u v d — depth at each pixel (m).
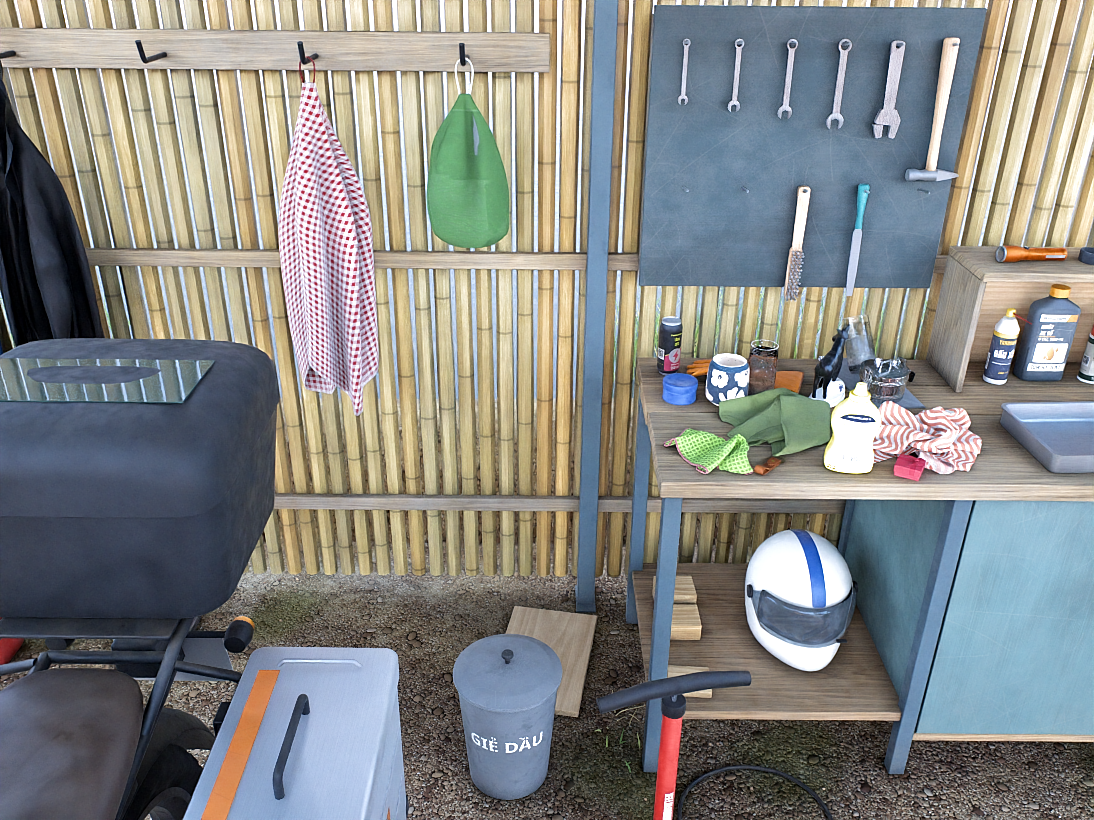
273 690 1.383
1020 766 2.323
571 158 2.309
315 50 2.150
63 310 2.262
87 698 1.308
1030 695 2.178
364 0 2.155
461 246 2.228
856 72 2.141
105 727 1.269
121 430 1.279
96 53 2.154
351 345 2.320
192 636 1.624
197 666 1.455
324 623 2.779
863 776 2.291
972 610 2.066
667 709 1.671
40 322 2.297
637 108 2.252
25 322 2.359
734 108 2.178
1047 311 2.249
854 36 2.106
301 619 2.794
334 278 2.280
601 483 2.734
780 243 2.324
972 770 2.311
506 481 2.731
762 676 2.320
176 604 1.390
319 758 1.271
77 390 1.355
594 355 2.489
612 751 2.354
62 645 1.605
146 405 1.322
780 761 2.331
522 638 2.235
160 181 2.349
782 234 2.314
